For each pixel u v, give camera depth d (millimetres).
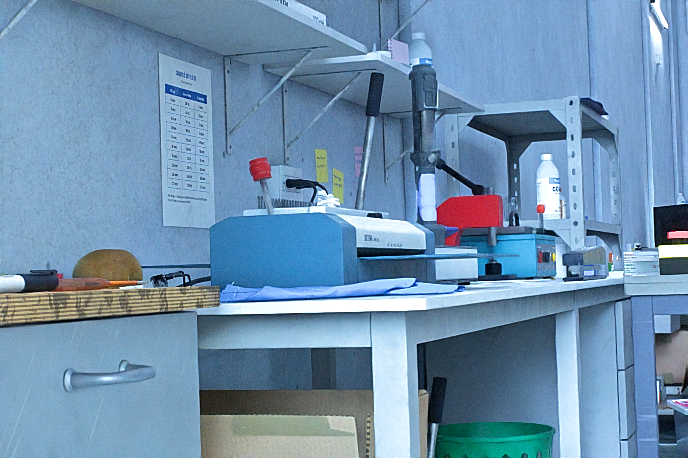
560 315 2470
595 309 3160
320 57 2537
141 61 2163
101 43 2038
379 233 1825
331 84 2899
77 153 1955
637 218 9120
